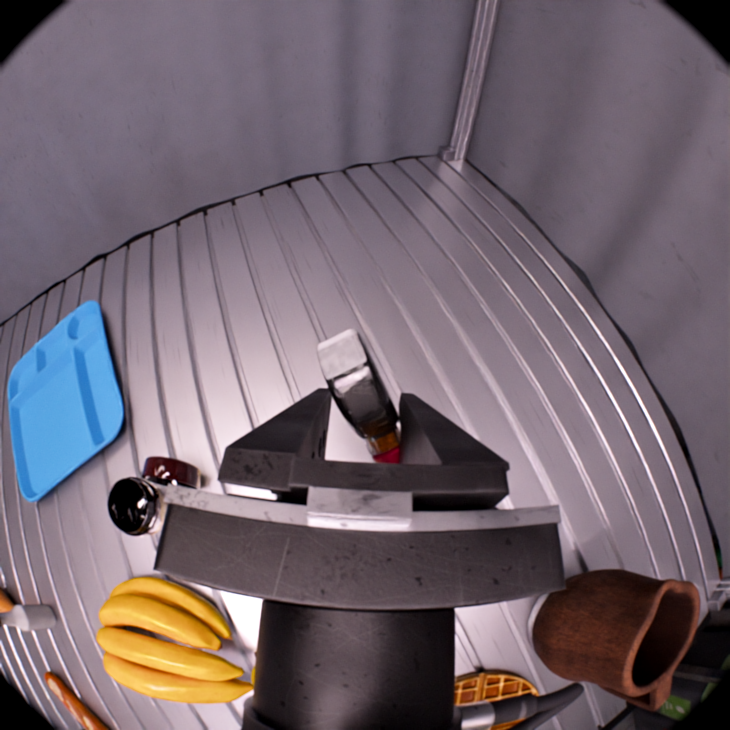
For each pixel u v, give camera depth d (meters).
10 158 0.223
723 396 0.283
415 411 0.135
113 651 0.170
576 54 0.266
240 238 0.507
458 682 0.234
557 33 0.264
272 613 0.066
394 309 0.448
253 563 0.063
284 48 0.342
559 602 0.234
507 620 0.287
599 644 0.154
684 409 0.363
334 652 0.054
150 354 0.409
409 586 0.061
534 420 0.384
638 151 0.288
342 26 0.328
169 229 0.523
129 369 0.398
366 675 0.050
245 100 0.399
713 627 0.497
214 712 0.209
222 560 0.062
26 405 0.358
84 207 0.398
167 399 0.382
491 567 0.064
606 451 0.371
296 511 0.072
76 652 0.205
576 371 0.416
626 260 0.392
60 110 0.232
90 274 0.480
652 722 0.363
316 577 0.062
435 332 0.434
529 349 0.428
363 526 0.071
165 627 0.209
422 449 0.107
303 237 0.506
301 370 0.405
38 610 0.198
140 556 0.293
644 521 0.318
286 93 0.420
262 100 0.412
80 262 0.480
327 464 0.075
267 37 0.312
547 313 0.458
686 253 0.287
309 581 0.061
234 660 0.250
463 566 0.064
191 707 0.209
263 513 0.071
